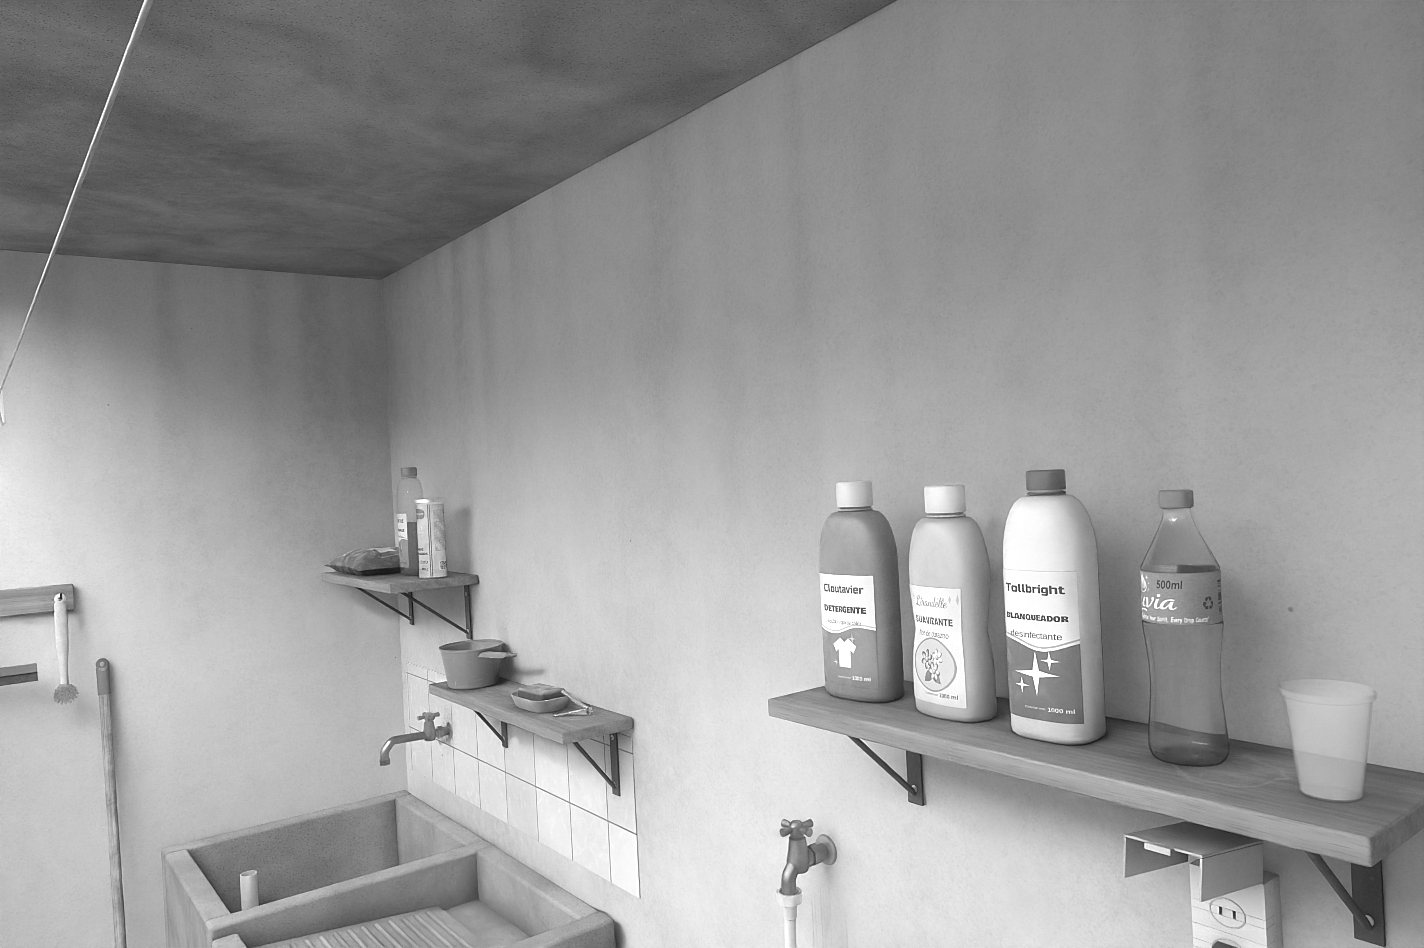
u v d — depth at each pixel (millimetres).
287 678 2595
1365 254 856
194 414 2478
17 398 2257
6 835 2222
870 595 1169
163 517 2430
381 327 2773
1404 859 852
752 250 1502
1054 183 1091
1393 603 850
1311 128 885
